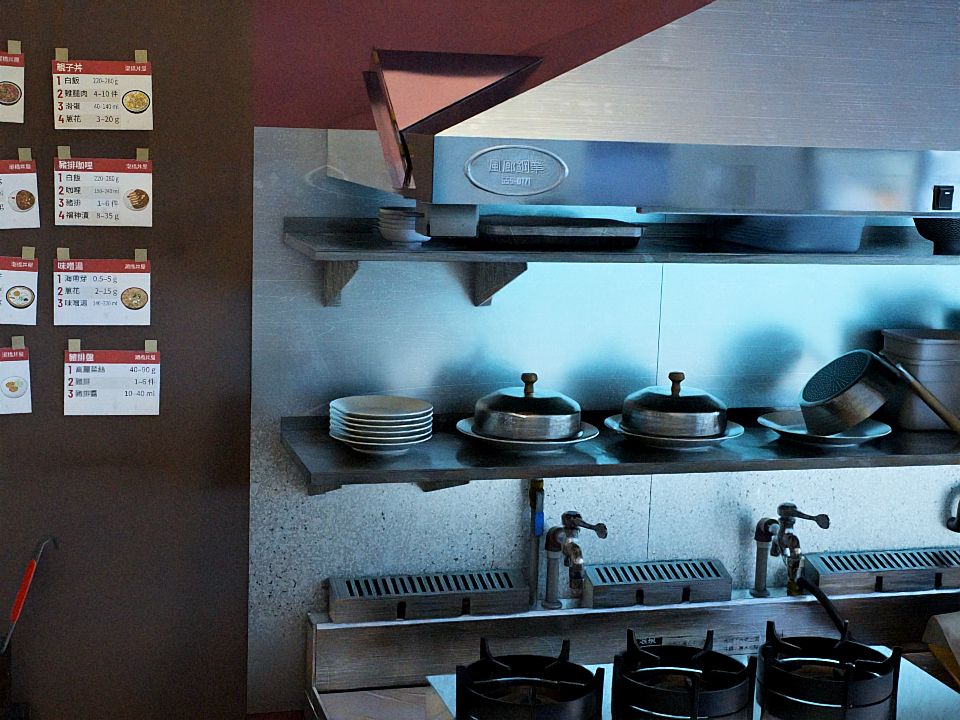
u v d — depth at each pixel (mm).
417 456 2389
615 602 2682
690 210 1948
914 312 2833
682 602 2728
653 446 2522
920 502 2903
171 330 2465
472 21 2519
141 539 2507
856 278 2789
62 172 2378
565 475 2370
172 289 2455
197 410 2498
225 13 2408
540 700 2264
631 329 2683
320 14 2449
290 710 2624
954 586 2870
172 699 2565
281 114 2458
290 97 2457
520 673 2354
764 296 2744
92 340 2434
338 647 2560
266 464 2542
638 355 2695
